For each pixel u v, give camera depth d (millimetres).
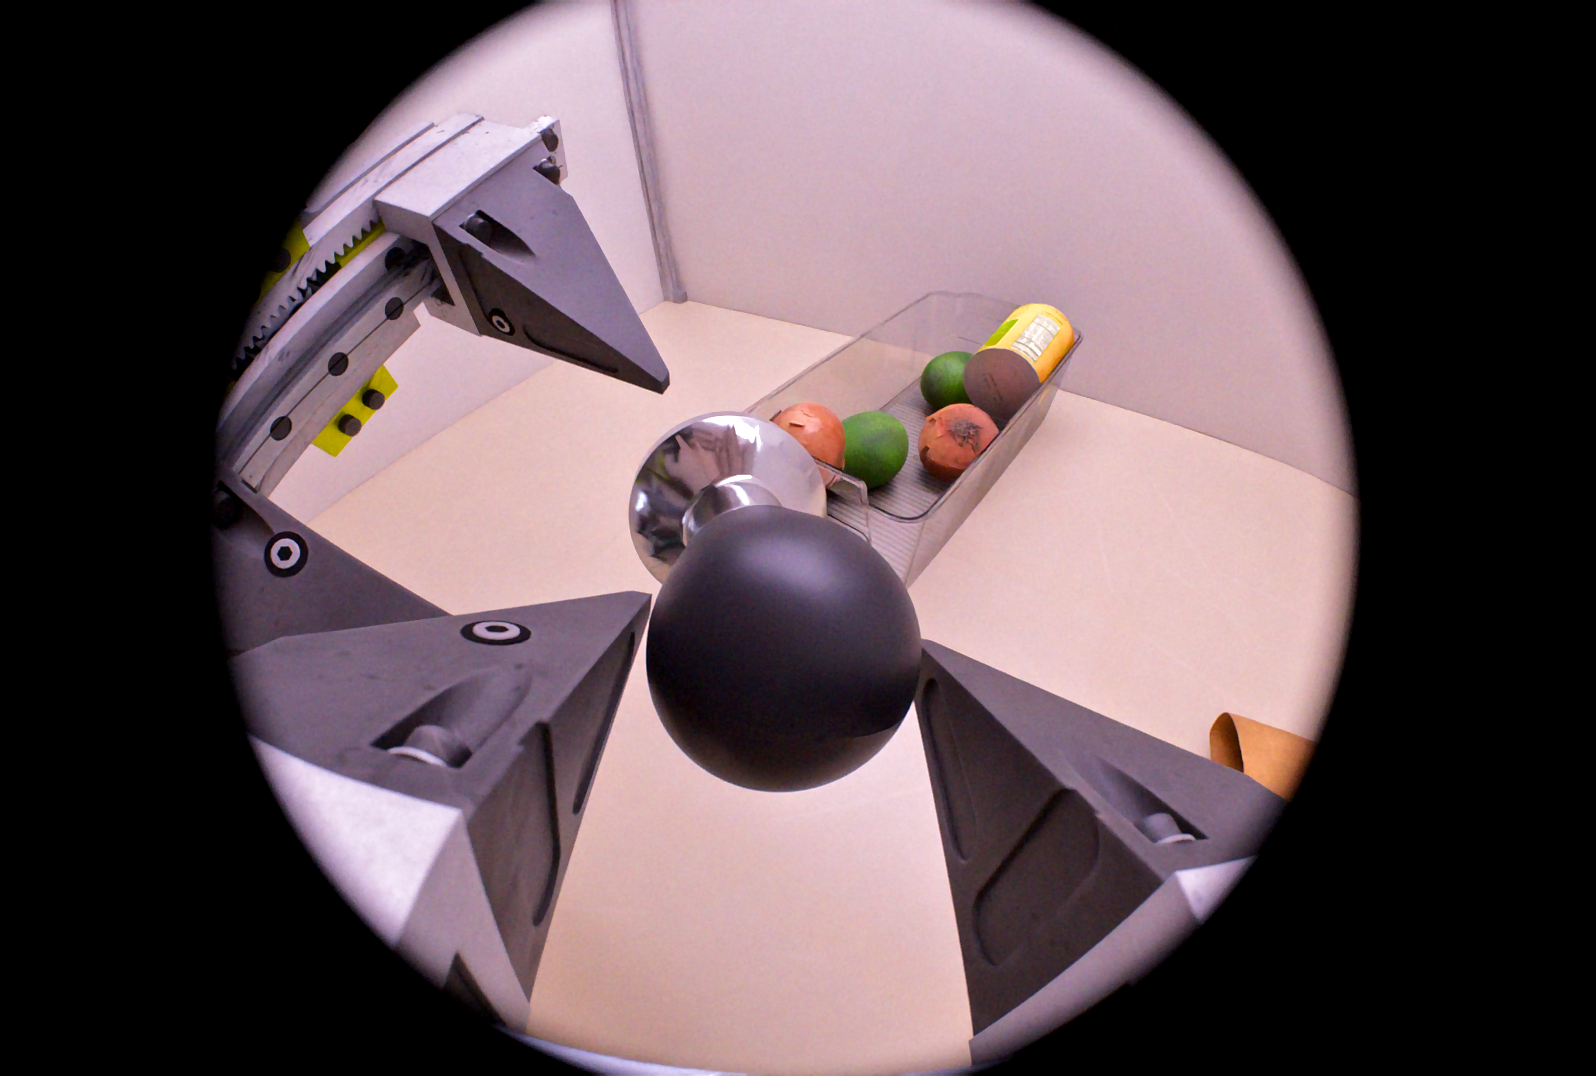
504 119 512
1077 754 57
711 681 65
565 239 118
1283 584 375
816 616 65
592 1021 215
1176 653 343
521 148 116
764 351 692
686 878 267
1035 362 431
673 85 600
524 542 458
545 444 566
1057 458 502
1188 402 513
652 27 555
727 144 620
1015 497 465
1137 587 386
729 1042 210
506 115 511
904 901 253
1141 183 414
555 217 118
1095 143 415
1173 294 458
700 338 732
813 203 614
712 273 774
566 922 251
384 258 109
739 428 134
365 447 530
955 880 63
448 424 609
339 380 107
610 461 536
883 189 557
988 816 60
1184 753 59
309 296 99
